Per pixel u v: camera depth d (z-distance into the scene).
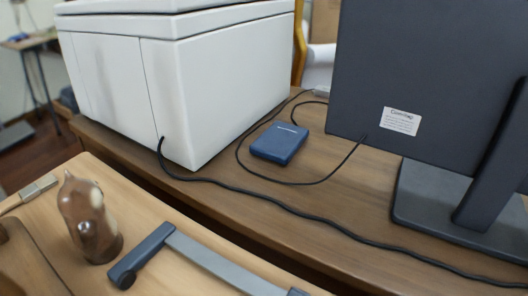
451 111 0.290
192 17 0.338
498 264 0.285
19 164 1.554
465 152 0.301
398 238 0.339
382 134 0.355
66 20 0.464
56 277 0.247
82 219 0.260
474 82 0.261
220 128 0.475
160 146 0.442
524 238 0.296
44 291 0.230
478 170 0.295
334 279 0.332
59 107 2.046
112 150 0.511
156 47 0.351
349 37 0.317
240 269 0.294
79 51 0.488
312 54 1.216
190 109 0.392
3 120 1.891
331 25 1.947
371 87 0.333
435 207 0.363
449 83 0.278
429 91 0.295
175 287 0.283
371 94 0.337
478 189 0.292
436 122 0.307
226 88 0.455
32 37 1.606
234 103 0.490
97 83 0.501
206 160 0.465
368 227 0.358
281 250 0.348
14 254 0.262
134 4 0.341
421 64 0.286
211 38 0.384
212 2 0.361
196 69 0.377
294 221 0.371
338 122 0.382
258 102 0.569
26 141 1.800
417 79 0.297
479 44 0.241
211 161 0.486
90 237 0.263
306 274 0.360
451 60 0.265
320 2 1.904
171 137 0.433
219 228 0.426
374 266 0.305
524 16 0.202
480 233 0.314
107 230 0.293
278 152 0.475
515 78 0.233
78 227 0.258
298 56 1.198
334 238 0.345
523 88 0.220
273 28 0.531
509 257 0.280
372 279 0.290
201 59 0.380
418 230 0.343
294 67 1.262
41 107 2.178
